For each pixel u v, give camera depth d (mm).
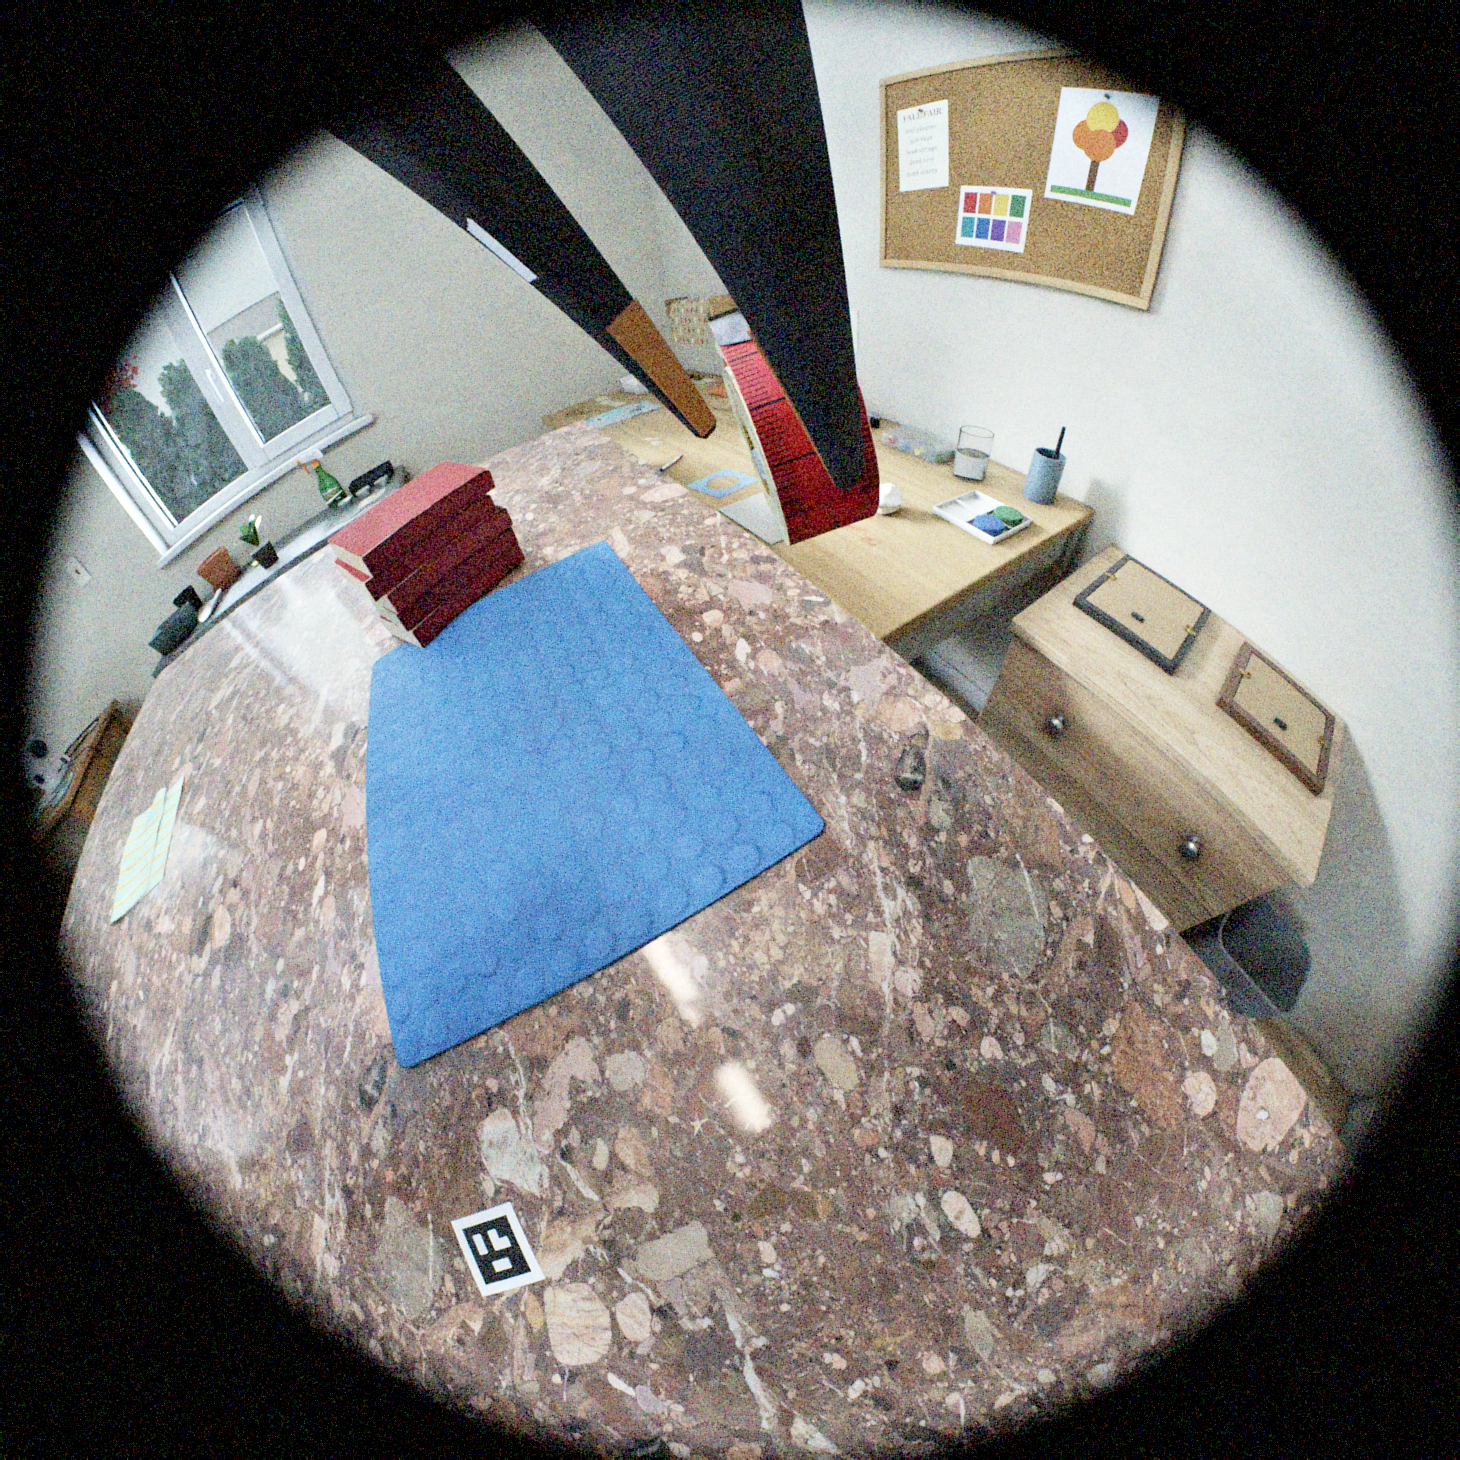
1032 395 723
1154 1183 135
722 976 240
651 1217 162
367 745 363
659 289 1435
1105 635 602
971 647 1290
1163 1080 168
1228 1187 118
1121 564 686
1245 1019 172
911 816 288
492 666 407
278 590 667
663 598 447
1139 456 615
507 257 62
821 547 686
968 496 765
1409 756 354
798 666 375
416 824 307
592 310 76
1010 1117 177
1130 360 525
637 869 278
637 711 355
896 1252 143
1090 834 697
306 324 823
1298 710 463
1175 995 194
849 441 79
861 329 948
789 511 103
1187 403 488
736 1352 115
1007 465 872
